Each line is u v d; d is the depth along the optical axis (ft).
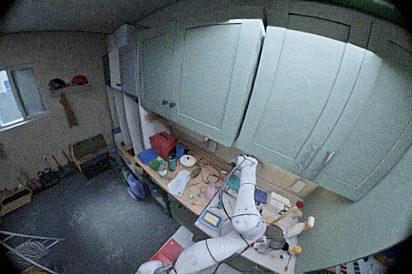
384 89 0.471
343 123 0.879
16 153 2.202
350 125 0.828
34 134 2.982
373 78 0.519
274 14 0.886
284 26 0.895
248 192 1.143
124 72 2.978
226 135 1.756
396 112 0.420
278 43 1.024
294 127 1.297
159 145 3.472
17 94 1.927
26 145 2.660
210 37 1.327
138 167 4.841
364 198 0.773
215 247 0.843
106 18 2.794
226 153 3.437
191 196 2.636
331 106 0.923
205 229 1.967
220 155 3.604
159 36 1.799
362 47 0.489
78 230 2.603
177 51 1.686
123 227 3.447
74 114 4.730
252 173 1.469
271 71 1.210
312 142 1.182
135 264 2.401
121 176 5.664
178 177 3.104
